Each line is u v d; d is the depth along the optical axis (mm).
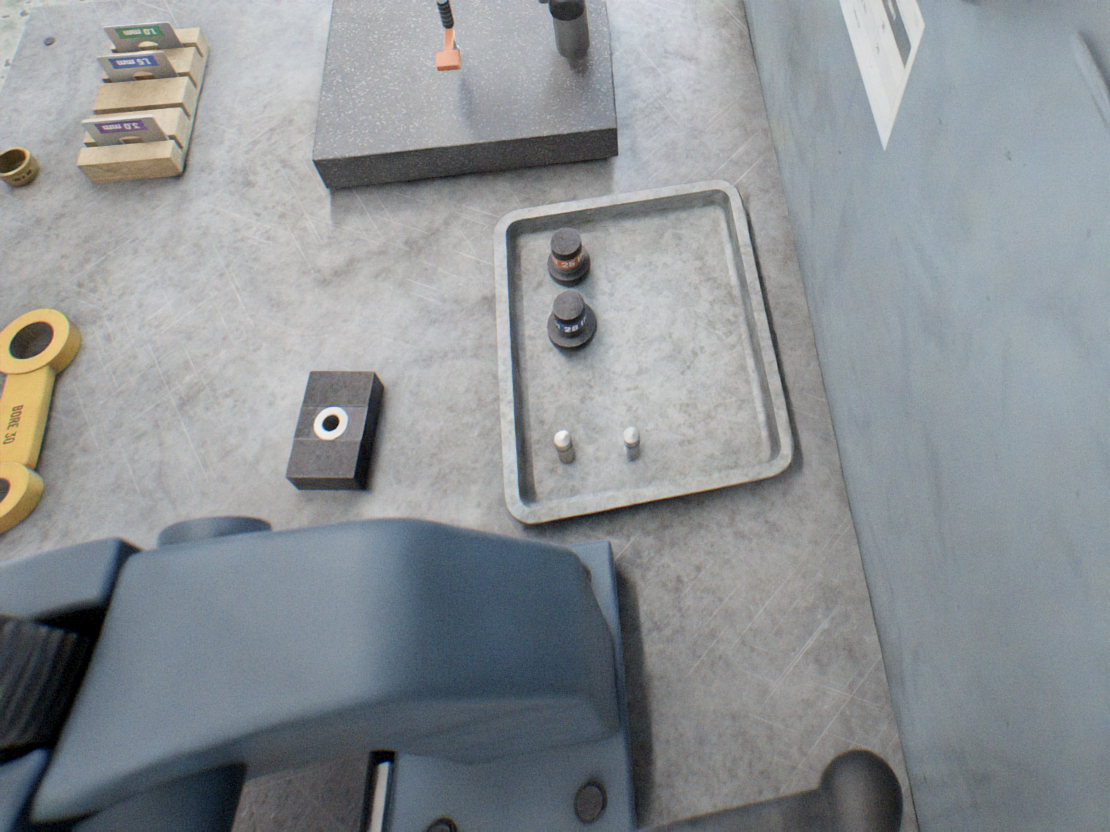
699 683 675
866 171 629
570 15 843
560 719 473
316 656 342
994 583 463
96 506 713
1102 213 333
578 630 437
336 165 863
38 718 338
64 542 698
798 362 830
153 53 897
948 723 552
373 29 947
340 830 556
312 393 748
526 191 912
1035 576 414
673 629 696
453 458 758
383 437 764
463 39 948
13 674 323
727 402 800
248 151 915
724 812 394
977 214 446
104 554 357
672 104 988
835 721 667
